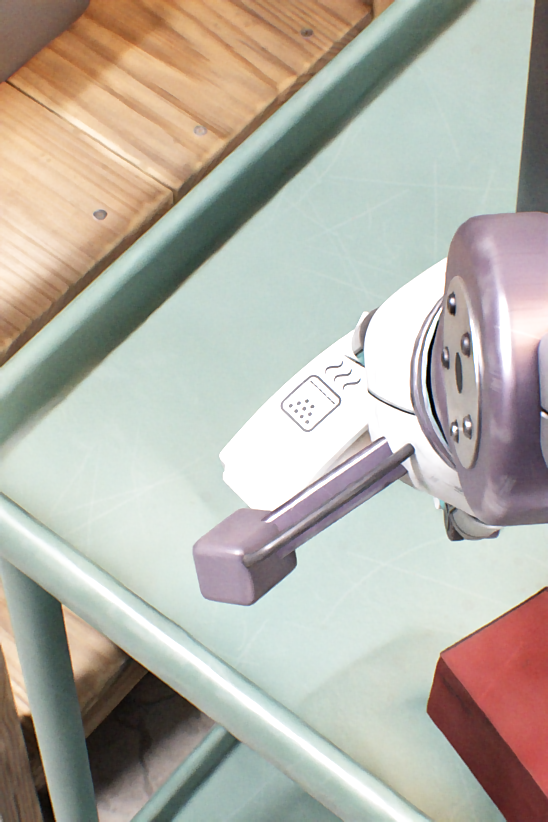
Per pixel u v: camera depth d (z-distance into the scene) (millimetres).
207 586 499
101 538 740
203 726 1539
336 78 837
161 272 795
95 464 759
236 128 1076
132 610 688
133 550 737
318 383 734
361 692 705
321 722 698
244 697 670
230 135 1073
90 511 747
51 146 1067
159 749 1528
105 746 1529
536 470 352
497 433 350
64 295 1012
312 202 835
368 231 827
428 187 841
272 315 801
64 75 1097
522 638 662
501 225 363
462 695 657
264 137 815
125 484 754
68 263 1021
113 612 691
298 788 1295
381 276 813
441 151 853
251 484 729
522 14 901
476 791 684
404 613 724
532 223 363
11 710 1277
